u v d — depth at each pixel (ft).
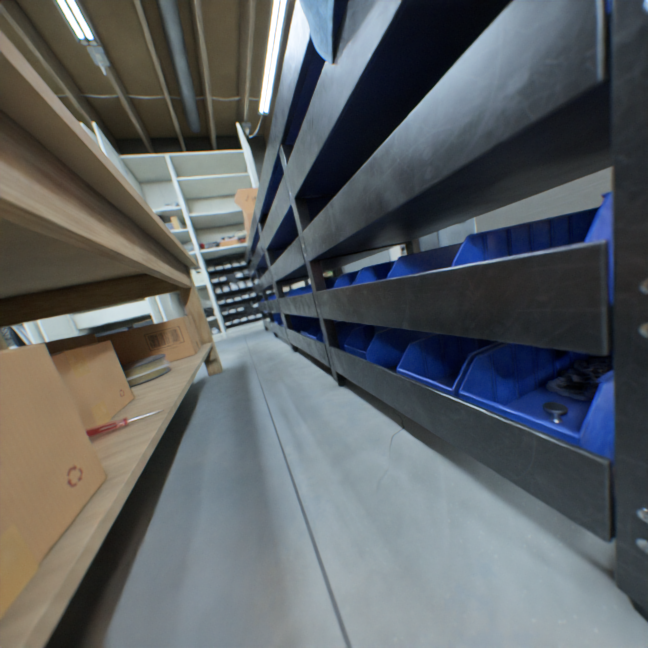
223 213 10.097
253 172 9.416
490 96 0.734
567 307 0.707
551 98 0.618
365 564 1.096
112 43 6.714
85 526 0.804
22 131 1.075
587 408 1.301
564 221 1.490
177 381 2.424
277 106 2.237
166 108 9.154
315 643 0.890
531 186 1.537
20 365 0.812
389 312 1.534
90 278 3.976
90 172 1.482
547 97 0.624
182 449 2.435
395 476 1.520
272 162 2.839
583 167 1.357
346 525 1.290
